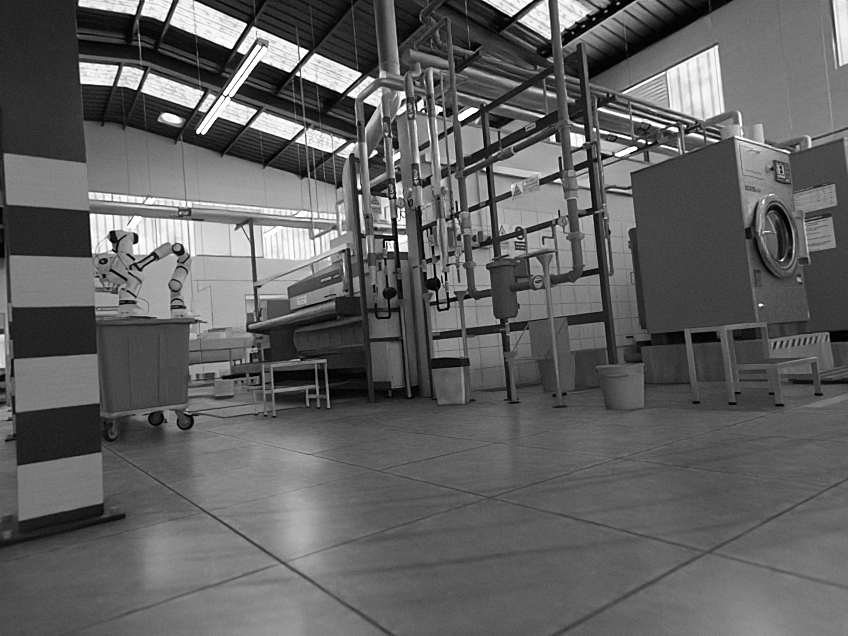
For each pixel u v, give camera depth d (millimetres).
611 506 1381
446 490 1664
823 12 8932
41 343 1657
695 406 2998
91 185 14911
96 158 15049
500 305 3861
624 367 3066
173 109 14546
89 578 1218
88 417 1705
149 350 3864
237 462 2474
